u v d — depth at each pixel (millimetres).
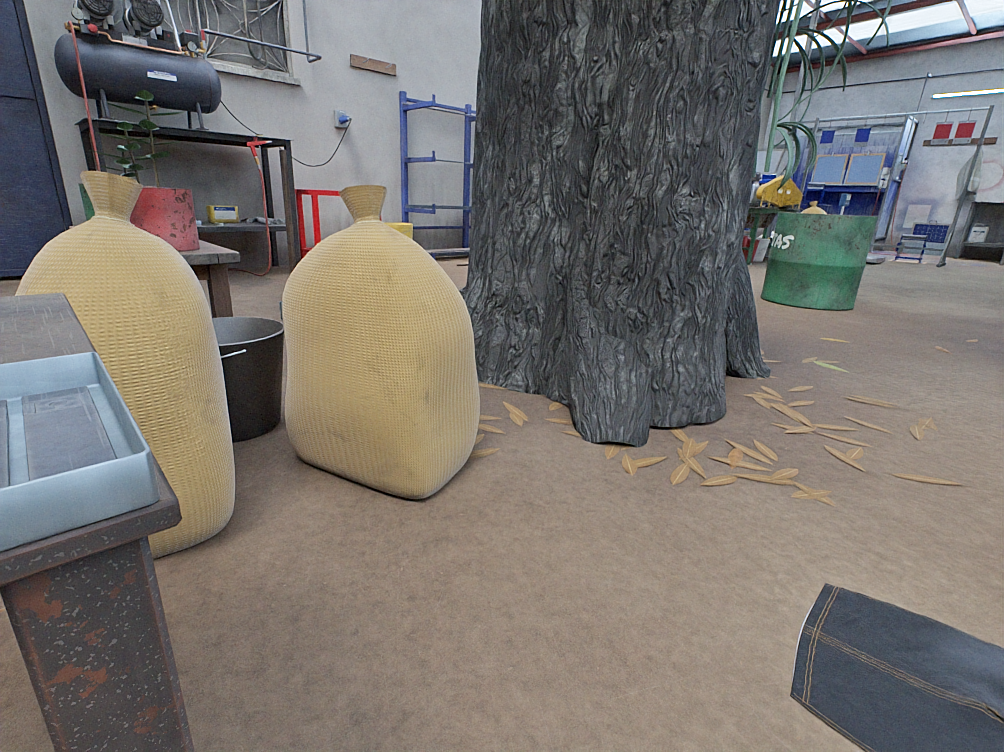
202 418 848
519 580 853
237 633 729
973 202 7623
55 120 3105
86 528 161
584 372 1445
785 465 1275
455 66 4891
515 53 1510
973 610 830
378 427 993
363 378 982
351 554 898
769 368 1959
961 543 999
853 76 8814
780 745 608
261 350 1224
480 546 932
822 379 1939
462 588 830
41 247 3257
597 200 1491
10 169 3070
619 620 780
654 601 820
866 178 8760
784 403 1683
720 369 1519
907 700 668
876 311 3335
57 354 316
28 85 3030
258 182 3973
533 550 927
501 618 774
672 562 912
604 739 606
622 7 1312
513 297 1664
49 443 198
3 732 586
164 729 206
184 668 673
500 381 1713
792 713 647
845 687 682
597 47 1386
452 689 660
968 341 2625
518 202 1612
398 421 982
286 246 4248
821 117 9263
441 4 4626
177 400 808
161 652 197
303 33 3914
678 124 1286
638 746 600
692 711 644
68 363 255
